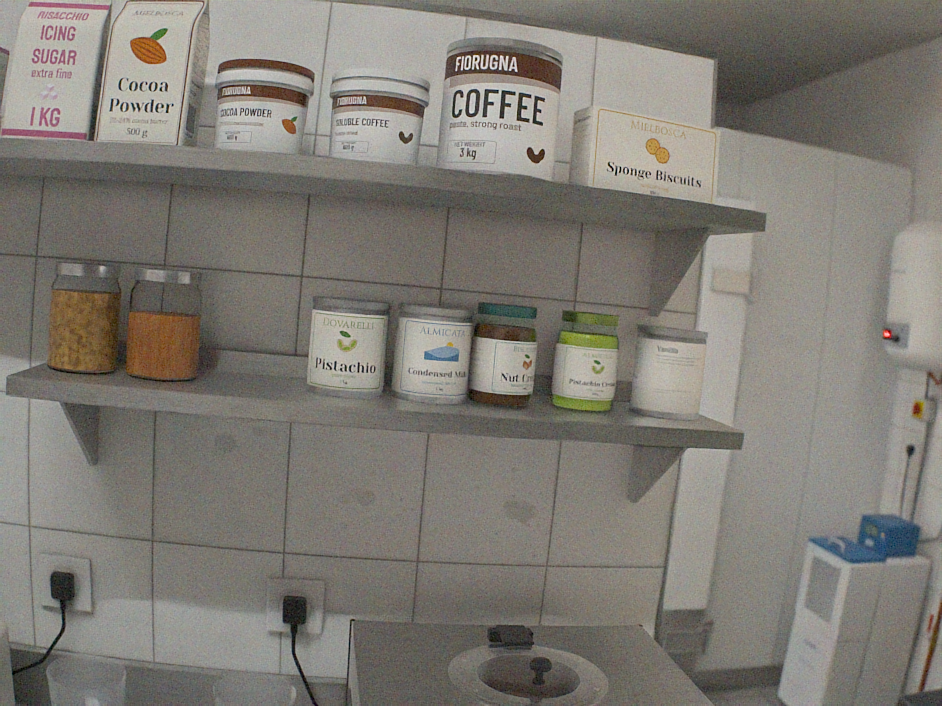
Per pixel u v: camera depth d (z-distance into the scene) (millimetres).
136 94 1019
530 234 1271
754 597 3498
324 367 1077
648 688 1006
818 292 3422
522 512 1306
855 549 3176
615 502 1328
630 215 1084
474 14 1227
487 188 1015
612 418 1114
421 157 1237
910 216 3470
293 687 1256
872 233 3443
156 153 952
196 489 1227
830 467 3502
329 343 1073
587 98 1267
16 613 1197
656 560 1348
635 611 1350
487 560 1304
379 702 920
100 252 1177
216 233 1202
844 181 3402
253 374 1210
